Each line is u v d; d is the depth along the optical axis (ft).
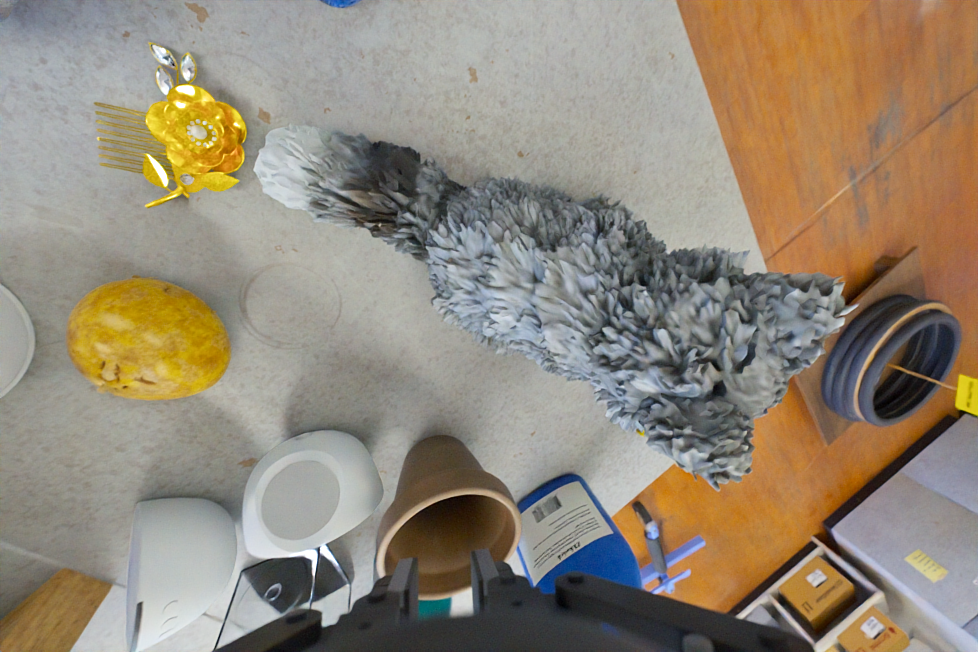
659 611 0.266
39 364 0.824
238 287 0.888
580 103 0.976
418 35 0.824
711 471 0.577
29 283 0.772
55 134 0.709
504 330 0.770
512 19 0.866
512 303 0.740
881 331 5.417
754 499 7.370
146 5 0.687
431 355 1.097
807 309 0.541
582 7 0.901
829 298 0.535
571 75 0.946
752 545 7.983
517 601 0.261
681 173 1.136
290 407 1.025
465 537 1.108
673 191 1.149
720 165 1.167
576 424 1.362
